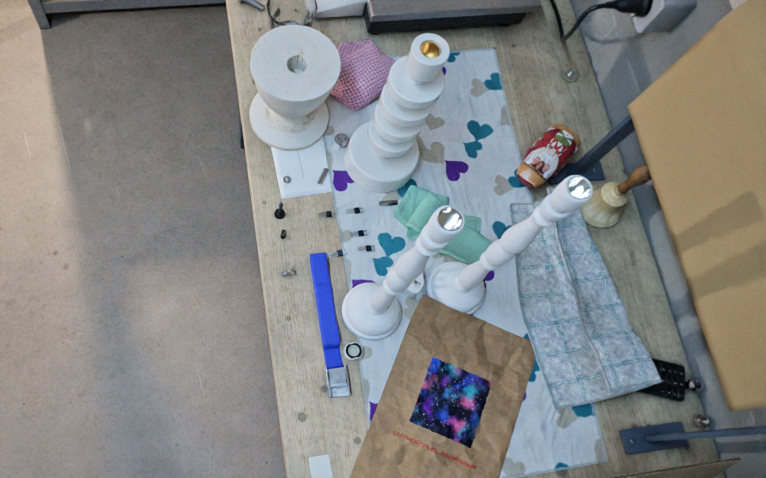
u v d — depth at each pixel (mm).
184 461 1775
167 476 1759
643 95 814
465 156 1115
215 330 1896
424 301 1009
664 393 992
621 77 1121
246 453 1793
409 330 1008
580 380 994
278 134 1085
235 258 1971
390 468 941
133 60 2165
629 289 1060
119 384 1827
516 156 1123
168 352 1866
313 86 954
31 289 1895
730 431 810
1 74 2112
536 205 1075
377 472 938
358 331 987
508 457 959
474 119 1140
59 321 1871
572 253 1062
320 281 1017
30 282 1901
